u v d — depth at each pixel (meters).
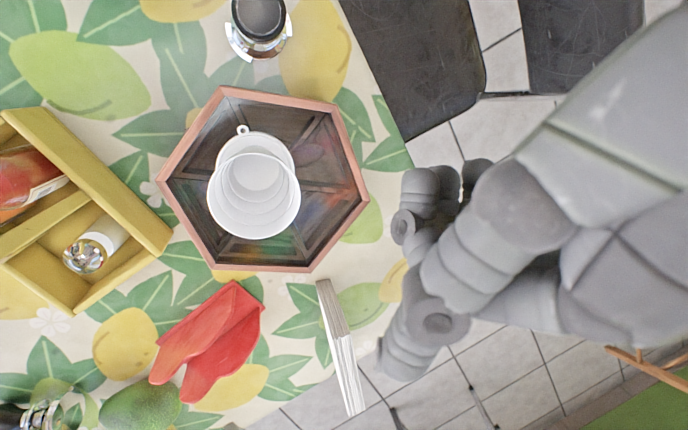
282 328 0.505
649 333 0.068
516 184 0.071
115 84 0.355
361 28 0.650
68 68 0.342
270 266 0.403
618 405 1.960
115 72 0.351
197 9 0.346
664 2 1.239
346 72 0.396
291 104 0.343
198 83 0.370
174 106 0.373
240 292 0.463
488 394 1.824
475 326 1.625
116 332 0.454
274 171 0.364
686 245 0.059
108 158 0.378
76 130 0.362
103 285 0.375
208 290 0.459
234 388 0.526
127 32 0.341
